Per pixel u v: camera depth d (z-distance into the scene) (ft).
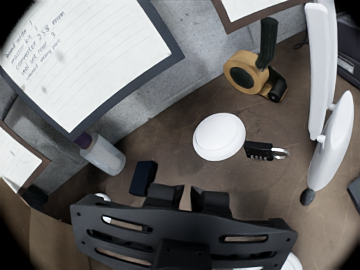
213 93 1.820
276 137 1.232
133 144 1.927
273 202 0.988
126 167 1.769
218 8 0.671
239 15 0.714
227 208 0.419
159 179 1.498
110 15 0.560
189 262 0.240
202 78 1.989
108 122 1.947
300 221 0.832
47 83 0.626
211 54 1.813
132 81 0.792
